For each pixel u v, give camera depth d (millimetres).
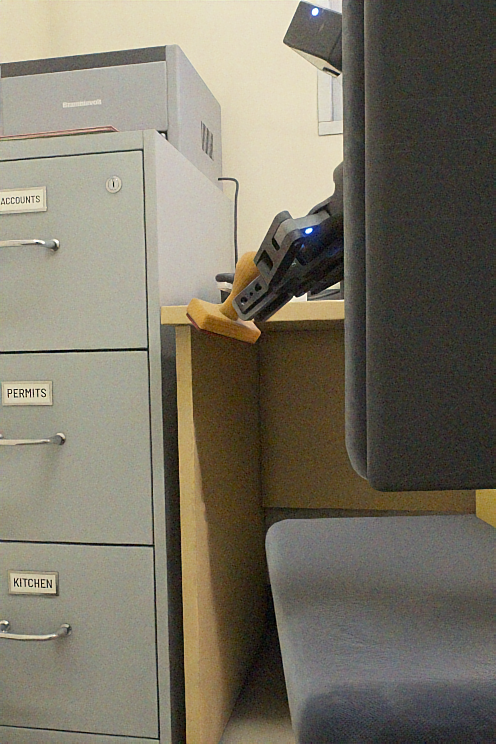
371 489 1619
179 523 1202
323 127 1671
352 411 337
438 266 302
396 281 303
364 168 318
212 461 1208
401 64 294
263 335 1655
